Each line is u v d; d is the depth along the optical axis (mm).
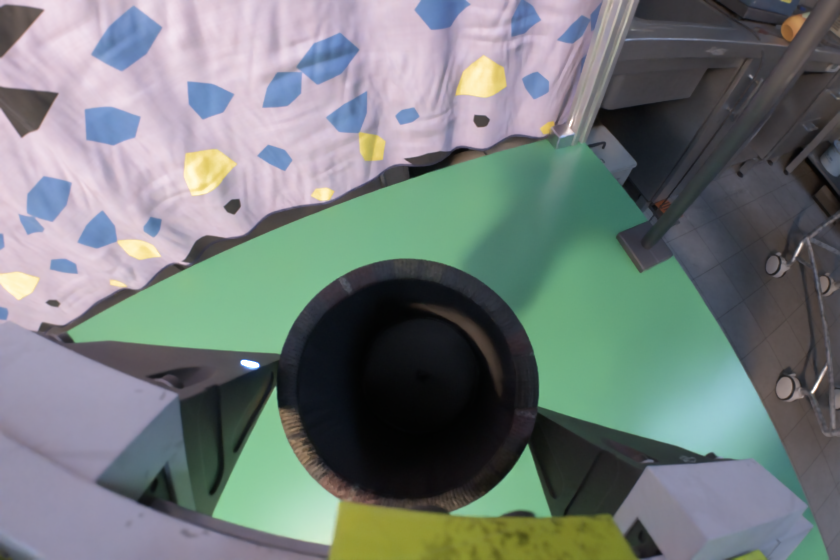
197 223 369
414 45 309
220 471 59
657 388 353
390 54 316
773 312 1254
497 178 472
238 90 265
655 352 371
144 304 368
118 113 209
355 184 447
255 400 80
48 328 333
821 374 899
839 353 1169
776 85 185
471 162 483
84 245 271
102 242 291
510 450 92
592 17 349
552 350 370
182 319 363
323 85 303
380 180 519
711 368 363
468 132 467
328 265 404
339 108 337
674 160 1056
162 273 493
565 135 481
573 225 443
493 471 89
